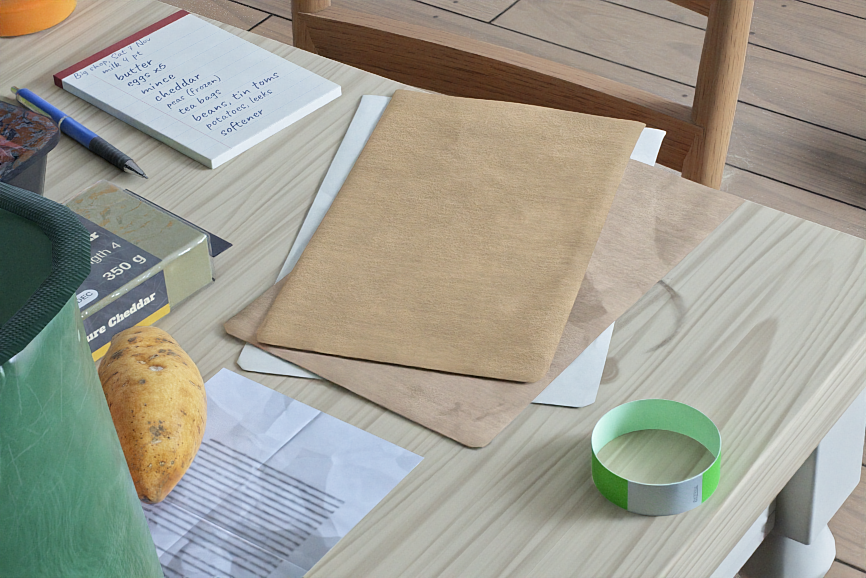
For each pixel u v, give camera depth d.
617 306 1.028
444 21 2.774
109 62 1.244
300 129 1.185
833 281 1.041
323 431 0.968
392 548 0.902
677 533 0.900
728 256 1.063
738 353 0.999
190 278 1.053
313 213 1.112
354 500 0.928
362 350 1.009
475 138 1.160
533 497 0.924
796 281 1.043
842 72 2.614
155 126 1.182
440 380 0.990
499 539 0.903
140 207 1.072
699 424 0.942
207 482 0.943
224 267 1.079
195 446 0.929
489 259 1.066
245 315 1.039
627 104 1.431
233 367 1.011
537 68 1.471
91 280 1.020
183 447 0.918
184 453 0.918
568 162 1.136
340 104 1.205
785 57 2.651
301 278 1.060
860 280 1.041
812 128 2.513
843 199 2.387
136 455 0.909
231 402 0.988
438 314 1.031
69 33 1.290
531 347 1.003
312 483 0.939
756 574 1.144
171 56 1.246
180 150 1.170
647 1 2.789
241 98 1.202
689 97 2.585
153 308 1.036
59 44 1.279
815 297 1.032
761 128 2.519
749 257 1.062
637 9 2.773
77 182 1.152
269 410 0.982
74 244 0.508
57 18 1.292
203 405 0.940
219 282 1.068
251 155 1.165
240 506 0.929
